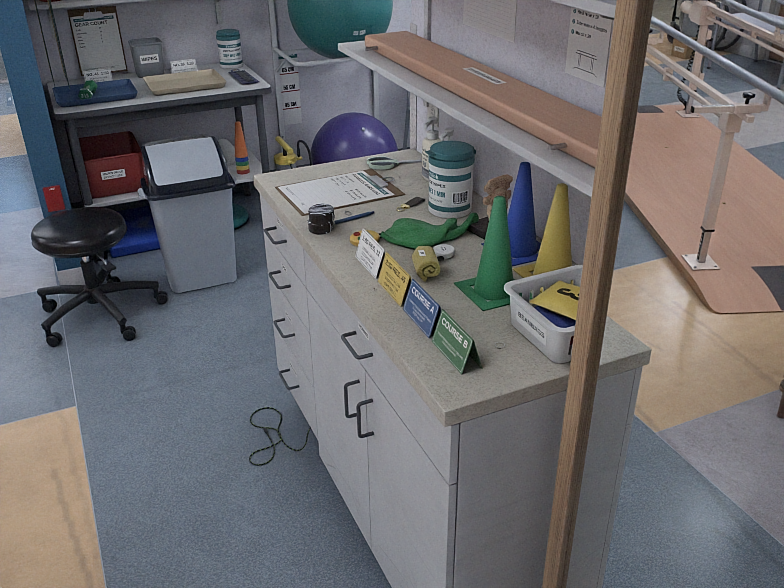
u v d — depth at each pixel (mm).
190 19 4080
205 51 4185
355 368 1913
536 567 1762
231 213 3510
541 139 1558
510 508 1622
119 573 2219
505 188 1982
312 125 4633
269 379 3010
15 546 2309
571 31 1720
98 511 2426
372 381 1811
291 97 4496
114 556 2272
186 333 3299
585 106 1735
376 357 1746
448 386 1475
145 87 3815
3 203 4515
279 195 2278
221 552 2280
